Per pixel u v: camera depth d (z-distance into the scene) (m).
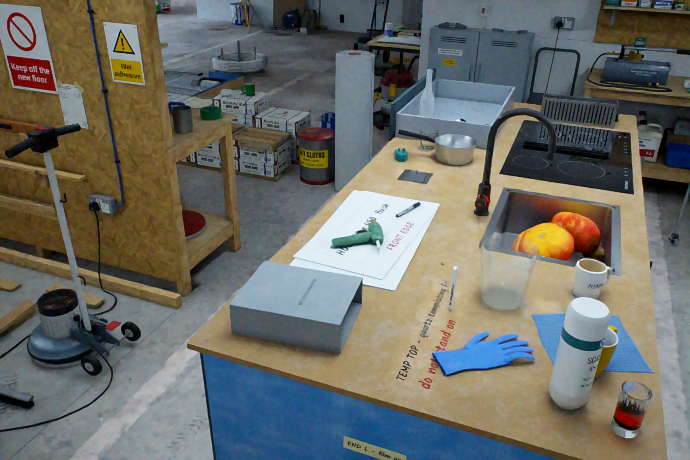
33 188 3.275
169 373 2.697
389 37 5.495
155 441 2.351
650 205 4.331
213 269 3.483
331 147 4.485
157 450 2.312
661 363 2.800
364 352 1.475
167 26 10.714
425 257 1.886
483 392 1.357
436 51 4.870
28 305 3.063
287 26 10.432
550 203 2.305
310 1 10.553
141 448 2.320
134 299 3.200
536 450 1.227
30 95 2.975
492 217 2.138
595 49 4.592
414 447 1.384
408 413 1.317
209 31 10.325
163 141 2.791
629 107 4.680
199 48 9.045
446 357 1.444
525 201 2.339
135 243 3.159
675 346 2.912
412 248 1.927
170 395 2.575
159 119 2.736
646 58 4.489
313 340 1.472
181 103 3.324
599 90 4.209
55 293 2.783
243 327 1.517
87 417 2.458
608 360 1.364
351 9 10.340
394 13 10.094
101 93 2.797
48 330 2.706
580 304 1.226
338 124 4.215
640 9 4.203
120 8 2.551
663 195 4.489
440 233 2.029
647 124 4.336
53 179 2.368
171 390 2.602
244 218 4.066
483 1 4.743
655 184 4.672
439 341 1.517
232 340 1.510
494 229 2.057
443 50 4.845
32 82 2.926
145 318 3.053
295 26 10.411
